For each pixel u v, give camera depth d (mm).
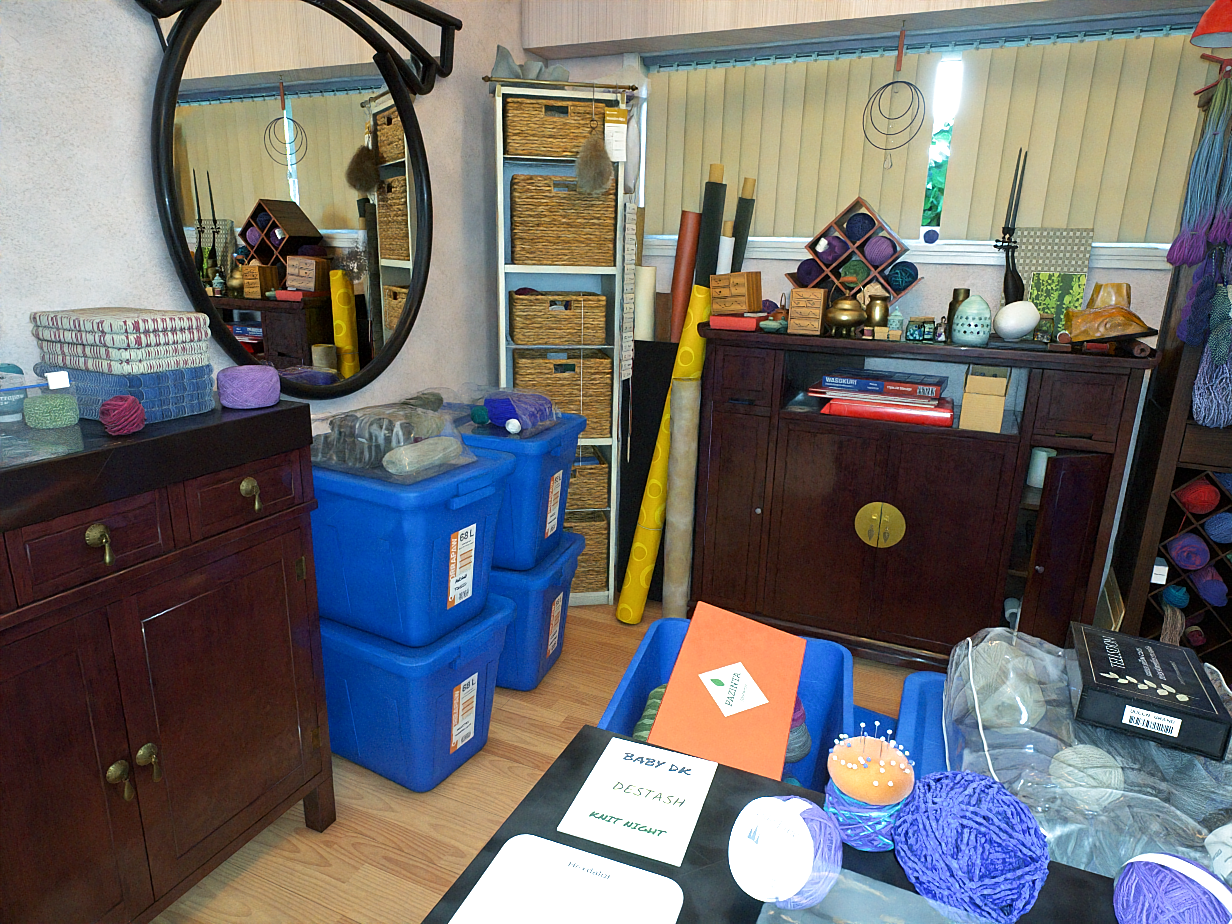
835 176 2792
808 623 2608
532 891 653
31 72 1441
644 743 881
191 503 1367
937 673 1354
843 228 2577
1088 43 2407
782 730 1187
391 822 1844
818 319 2379
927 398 2351
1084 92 2438
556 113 2568
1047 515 2117
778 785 817
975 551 2333
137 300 1682
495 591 2277
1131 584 2162
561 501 2411
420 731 1856
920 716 1237
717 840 738
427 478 1785
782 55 2781
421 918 1584
